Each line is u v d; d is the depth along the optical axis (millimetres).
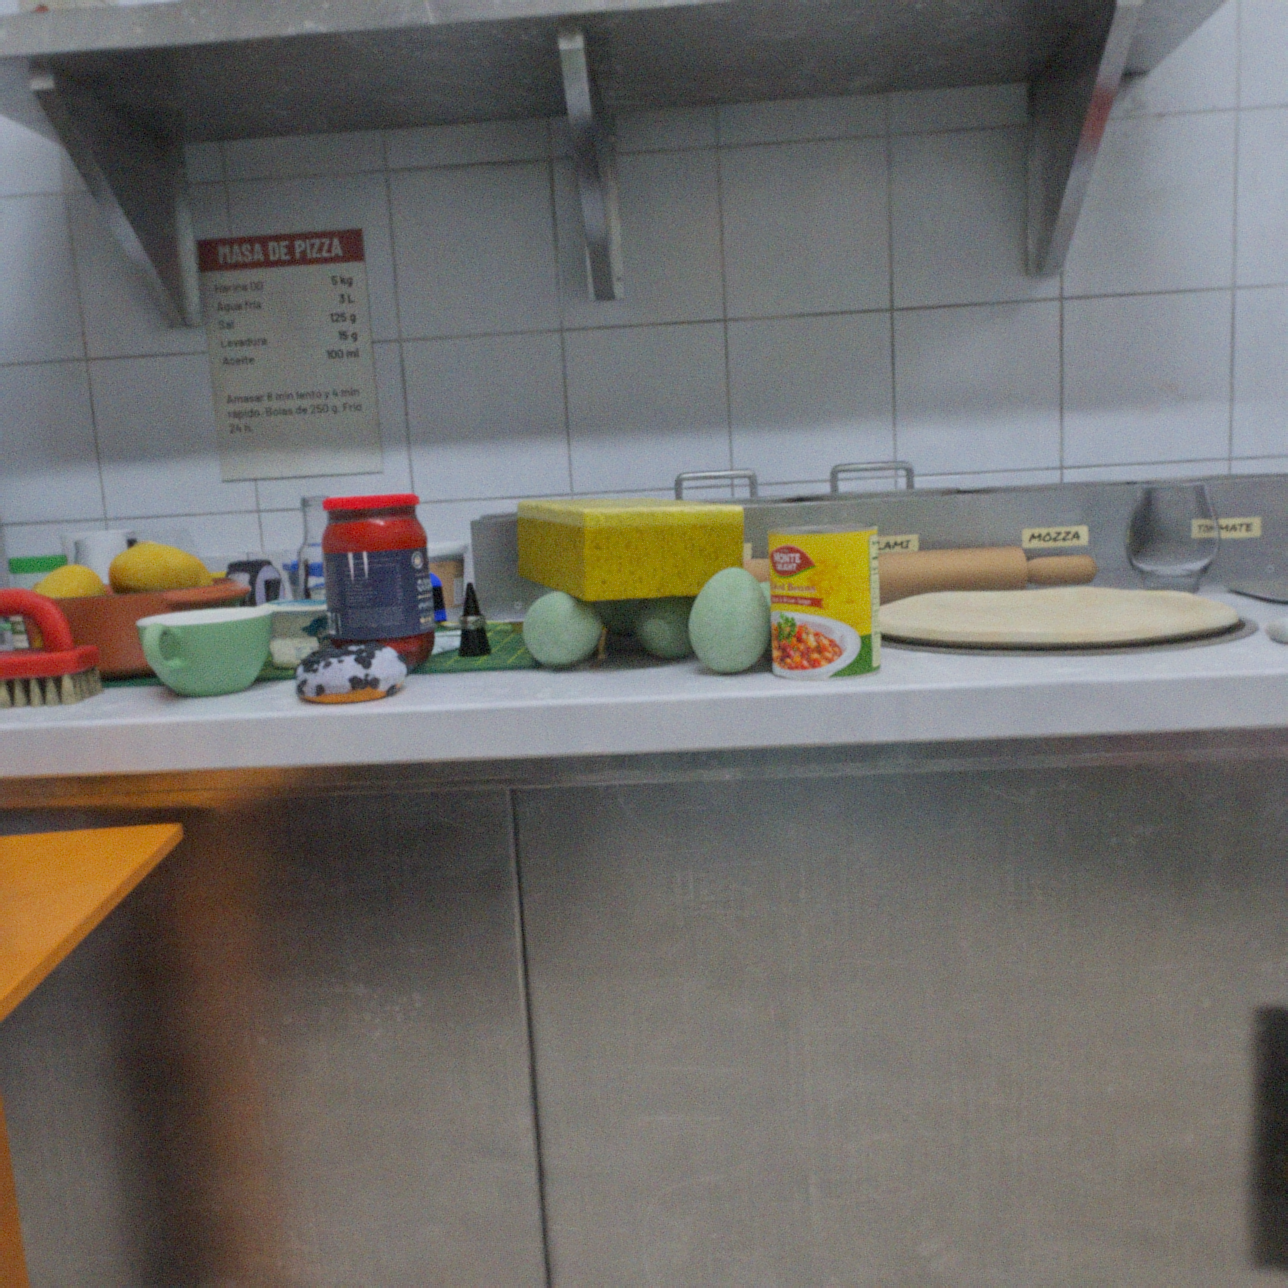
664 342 1410
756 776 796
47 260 1434
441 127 1386
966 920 833
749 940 843
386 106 1306
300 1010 844
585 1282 891
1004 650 850
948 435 1409
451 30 1102
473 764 804
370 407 1437
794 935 841
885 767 790
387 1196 863
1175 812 813
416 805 817
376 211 1405
